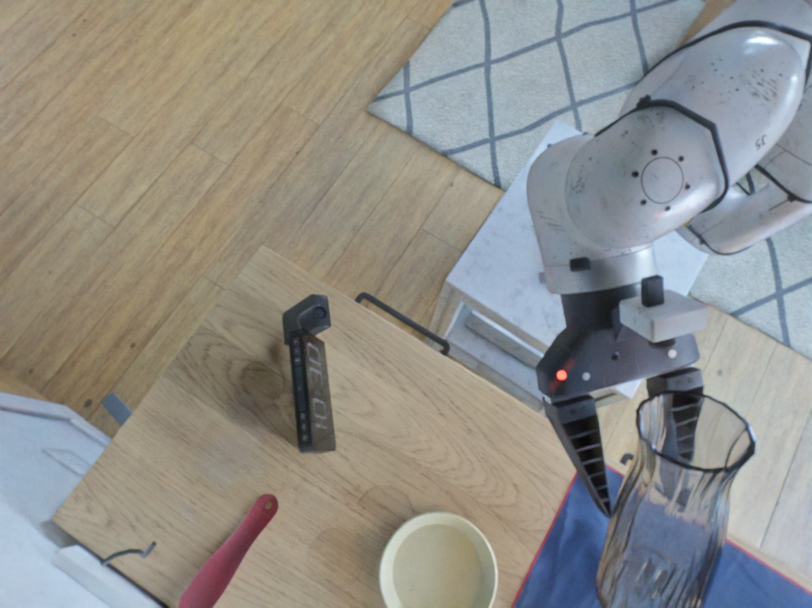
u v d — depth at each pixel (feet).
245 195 4.961
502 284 2.954
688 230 2.187
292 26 5.547
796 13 1.214
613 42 5.613
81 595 1.995
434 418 2.428
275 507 2.265
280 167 5.061
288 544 2.250
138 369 4.454
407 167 5.117
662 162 1.011
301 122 5.215
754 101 1.036
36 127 5.080
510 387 4.078
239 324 2.518
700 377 1.313
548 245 1.261
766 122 1.050
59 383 4.394
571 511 2.332
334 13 5.619
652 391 1.378
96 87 5.236
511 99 5.353
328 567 2.231
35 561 2.020
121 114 5.158
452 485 2.346
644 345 1.273
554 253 1.248
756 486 4.380
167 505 2.276
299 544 2.252
